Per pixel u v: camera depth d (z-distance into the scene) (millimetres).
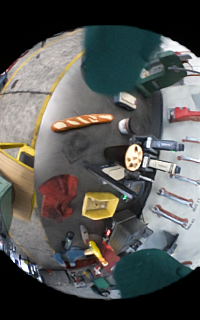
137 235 341
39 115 749
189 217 226
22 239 578
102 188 392
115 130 370
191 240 143
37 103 675
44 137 225
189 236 170
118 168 358
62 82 197
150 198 460
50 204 264
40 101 691
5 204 125
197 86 151
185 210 260
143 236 377
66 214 273
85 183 340
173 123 373
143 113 457
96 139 331
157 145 324
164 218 346
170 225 299
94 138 326
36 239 820
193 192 251
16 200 260
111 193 401
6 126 466
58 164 269
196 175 254
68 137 271
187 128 300
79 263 563
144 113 462
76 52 549
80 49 531
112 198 348
